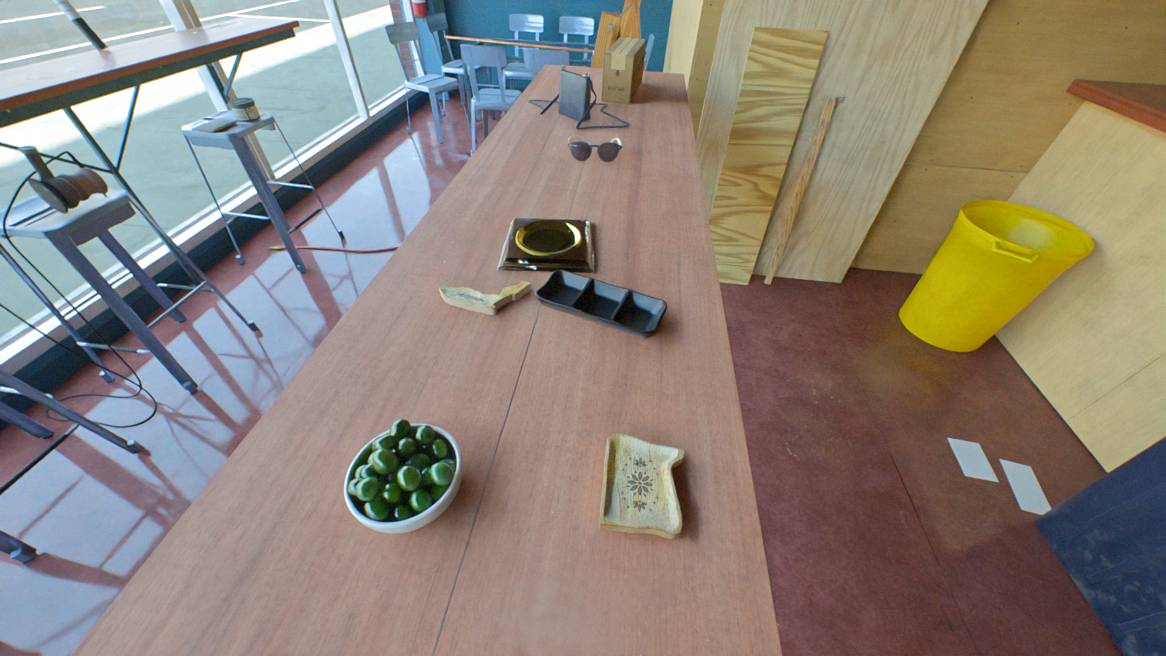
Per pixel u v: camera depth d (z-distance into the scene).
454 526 0.454
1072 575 1.422
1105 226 1.816
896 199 2.375
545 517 0.463
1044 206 2.091
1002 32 1.832
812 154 2.115
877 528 1.528
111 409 1.794
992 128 2.081
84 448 1.663
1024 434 1.836
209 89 2.450
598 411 0.566
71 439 1.689
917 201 2.368
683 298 0.742
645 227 0.911
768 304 2.421
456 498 0.476
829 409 1.902
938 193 2.324
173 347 2.055
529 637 0.386
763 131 2.064
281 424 0.537
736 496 0.487
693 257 0.834
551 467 0.506
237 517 0.454
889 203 2.395
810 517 1.550
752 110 2.019
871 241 2.565
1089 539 1.378
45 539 1.422
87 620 1.265
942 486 1.652
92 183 1.488
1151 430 1.588
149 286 1.994
